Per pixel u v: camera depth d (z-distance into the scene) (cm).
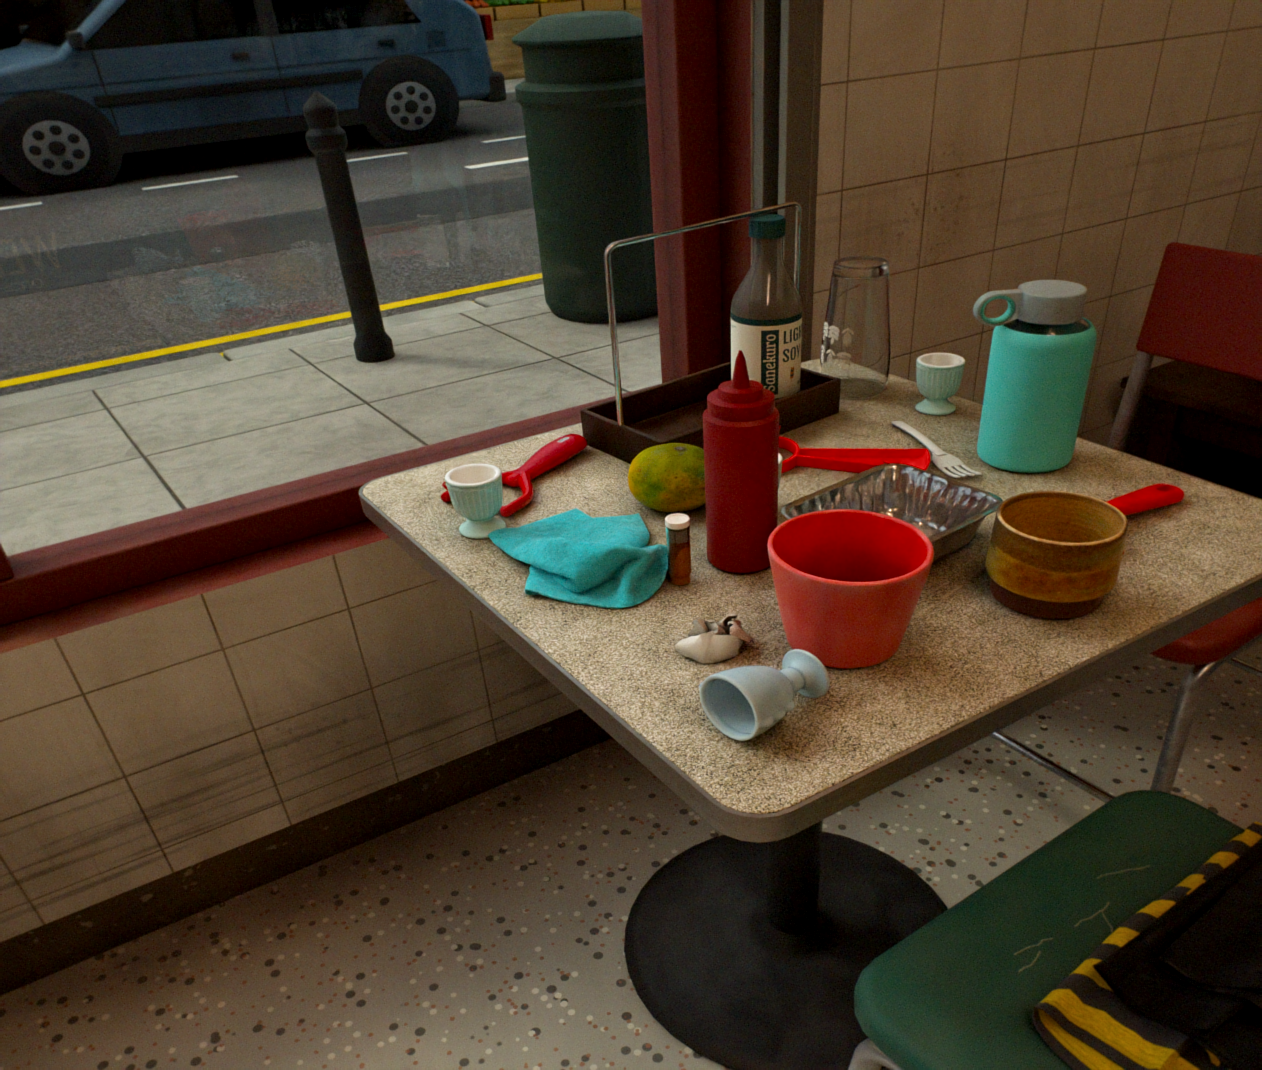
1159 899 83.7
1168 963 76.9
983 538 90.1
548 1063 122.7
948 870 145.1
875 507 93.9
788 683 68.4
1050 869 88.3
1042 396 95.1
